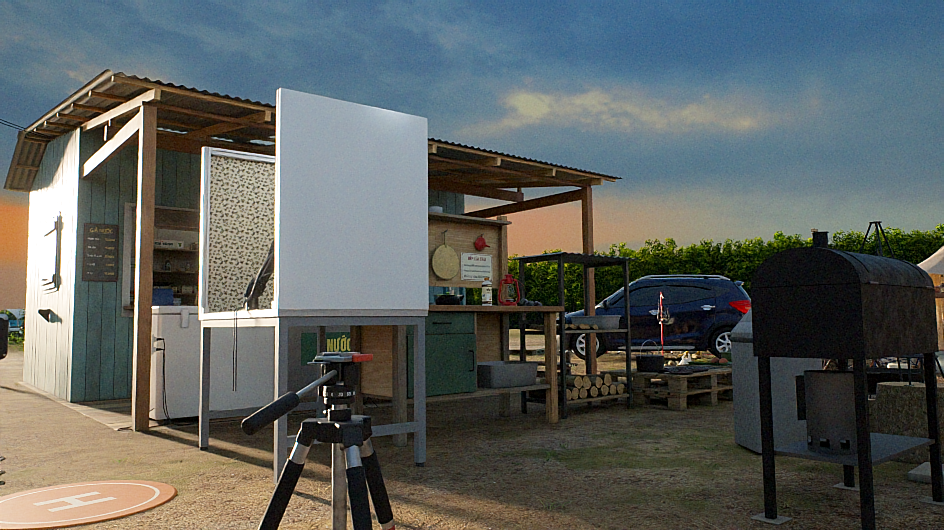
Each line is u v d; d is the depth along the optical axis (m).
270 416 1.035
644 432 4.370
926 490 2.812
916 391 3.374
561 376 5.067
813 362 3.605
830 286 2.279
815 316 2.313
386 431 3.293
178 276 10.497
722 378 6.473
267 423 1.031
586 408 5.627
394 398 4.002
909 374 3.439
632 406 5.564
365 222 3.284
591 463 3.427
